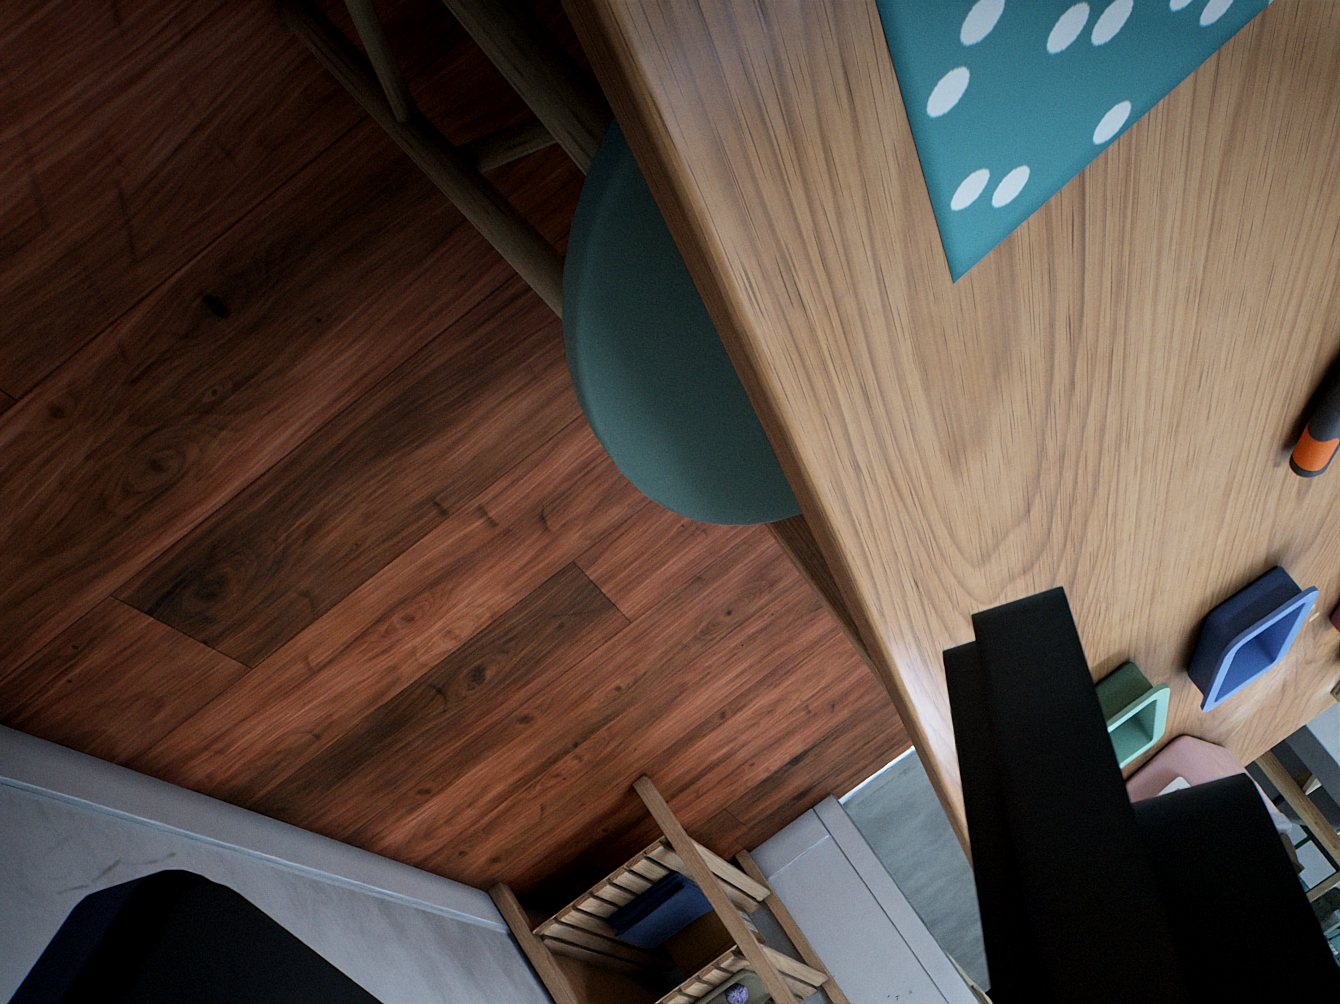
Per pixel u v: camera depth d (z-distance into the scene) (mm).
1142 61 244
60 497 974
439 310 1032
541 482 1285
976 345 295
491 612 1424
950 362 294
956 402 311
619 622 1600
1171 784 818
